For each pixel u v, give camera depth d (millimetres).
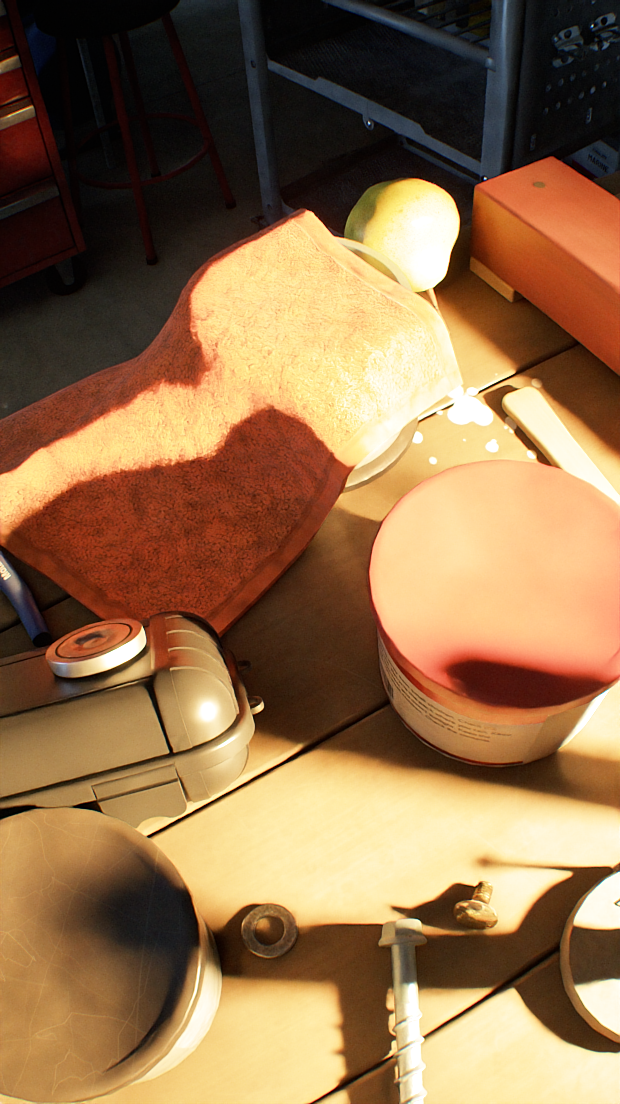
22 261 1799
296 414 417
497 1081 319
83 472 481
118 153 2333
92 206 2189
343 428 411
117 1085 255
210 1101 322
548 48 1139
